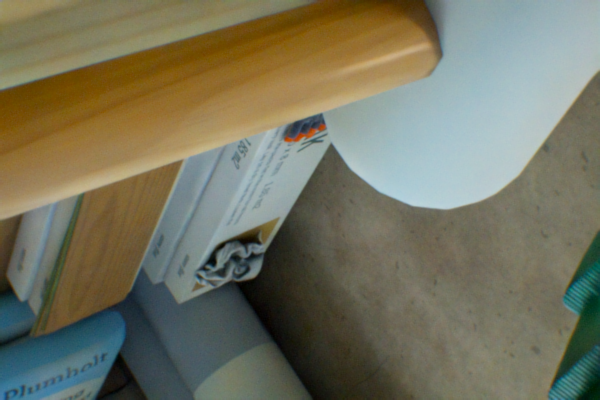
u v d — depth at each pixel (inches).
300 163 83.10
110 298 89.08
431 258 83.87
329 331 98.41
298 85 8.79
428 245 83.64
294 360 104.87
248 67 8.54
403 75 9.53
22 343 90.31
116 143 7.98
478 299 81.17
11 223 83.11
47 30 8.60
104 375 99.66
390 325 90.86
